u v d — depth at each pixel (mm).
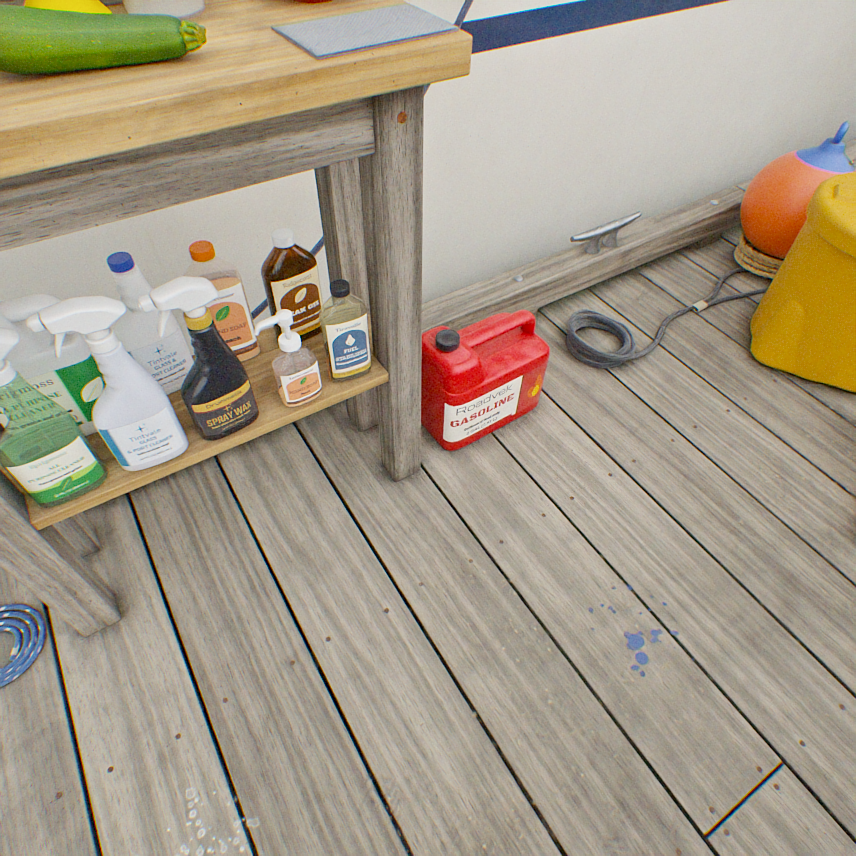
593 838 862
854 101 2519
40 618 1049
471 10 1338
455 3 1307
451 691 992
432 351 1179
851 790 909
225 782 899
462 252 1838
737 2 1767
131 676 997
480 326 1320
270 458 1301
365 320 921
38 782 895
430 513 1216
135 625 1053
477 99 1501
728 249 1871
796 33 2012
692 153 2142
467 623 1067
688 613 1089
